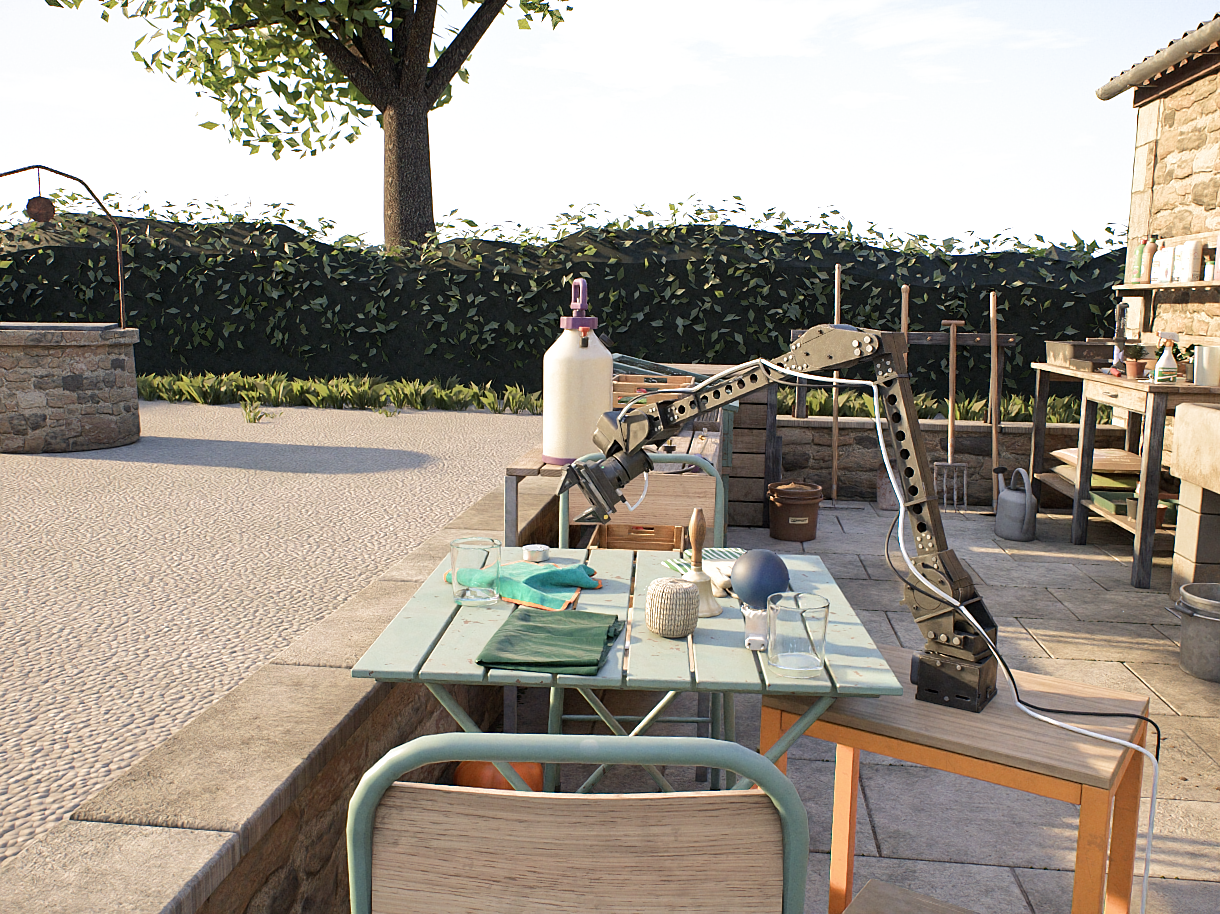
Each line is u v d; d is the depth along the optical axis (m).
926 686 1.501
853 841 1.824
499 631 1.470
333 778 1.781
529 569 1.840
